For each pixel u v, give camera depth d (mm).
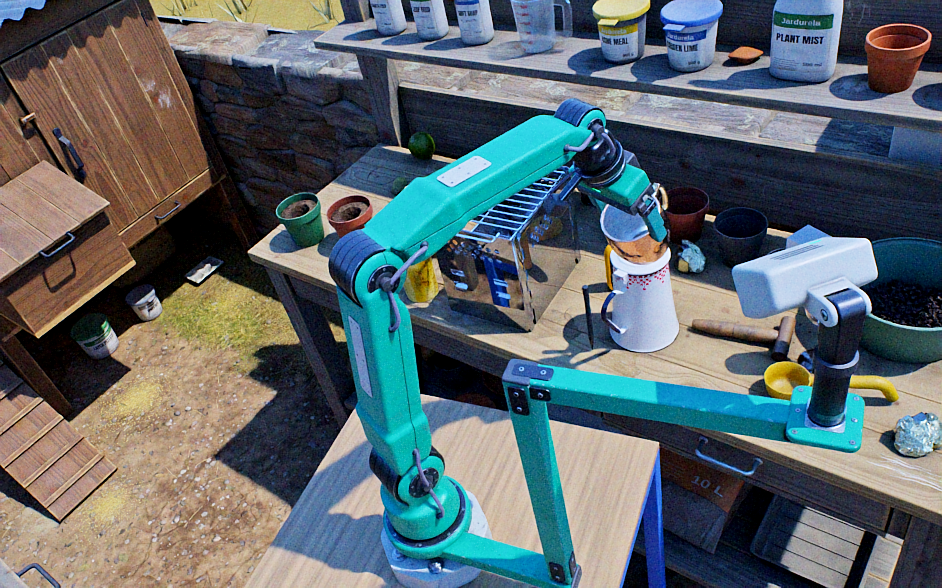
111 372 3119
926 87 1244
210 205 3667
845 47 1357
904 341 1259
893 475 1161
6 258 2348
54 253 2373
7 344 2713
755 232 1553
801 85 1326
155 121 2901
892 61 1210
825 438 677
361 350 953
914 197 1453
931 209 1448
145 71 2816
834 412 670
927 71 1277
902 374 1289
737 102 1358
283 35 2820
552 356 1485
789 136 1682
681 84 1413
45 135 2600
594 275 1630
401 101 2166
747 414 714
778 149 1559
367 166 2163
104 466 2680
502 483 1320
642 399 752
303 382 2838
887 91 1252
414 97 2118
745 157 1616
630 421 1486
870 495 1167
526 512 1269
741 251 1510
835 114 1266
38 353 3320
